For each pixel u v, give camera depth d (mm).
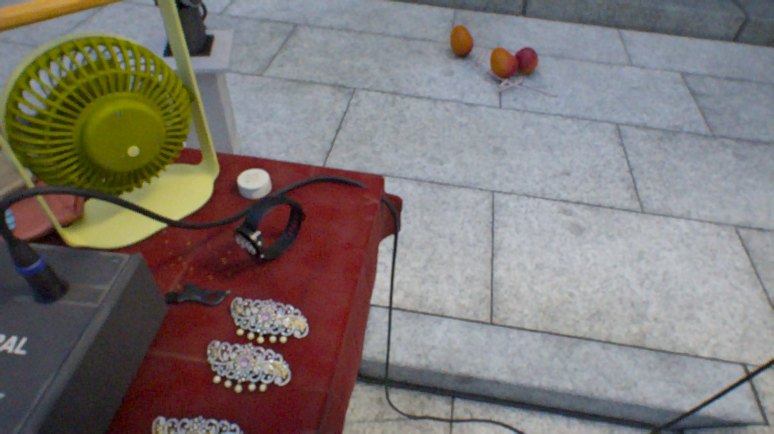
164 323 503
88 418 388
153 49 975
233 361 464
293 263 568
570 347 1245
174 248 573
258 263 565
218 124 1065
